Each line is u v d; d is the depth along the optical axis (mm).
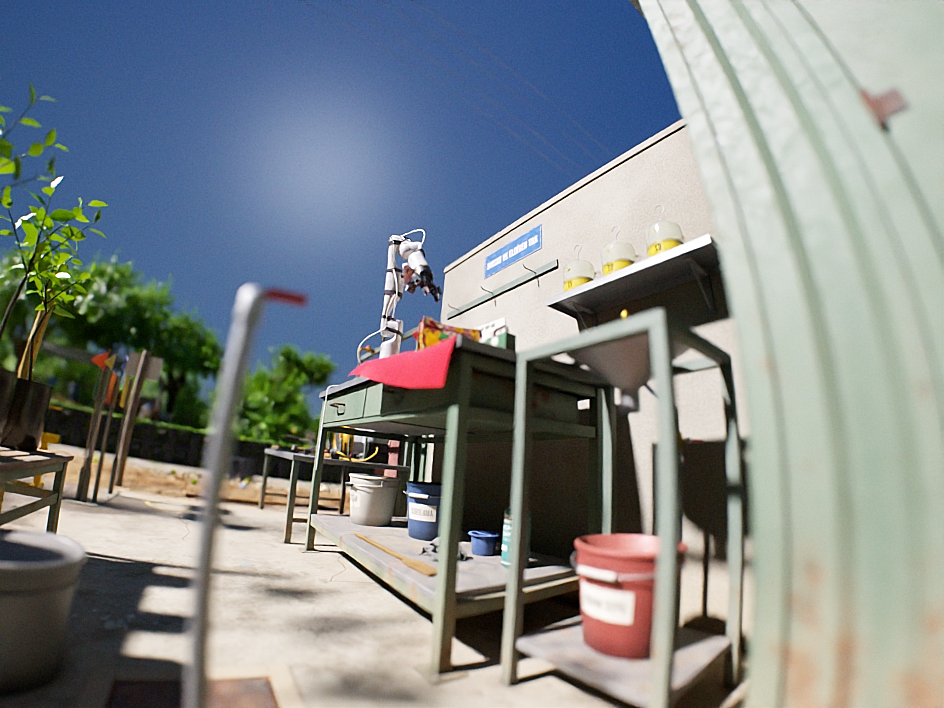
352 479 1815
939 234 325
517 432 937
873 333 397
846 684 302
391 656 845
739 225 568
